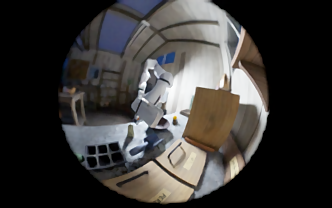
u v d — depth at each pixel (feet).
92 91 3.725
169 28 3.080
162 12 1.519
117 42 4.245
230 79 1.355
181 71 4.498
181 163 0.448
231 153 0.268
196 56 3.592
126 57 7.229
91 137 0.355
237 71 0.766
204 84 3.319
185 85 4.250
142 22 1.347
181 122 1.802
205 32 1.998
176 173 0.310
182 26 2.517
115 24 1.914
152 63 1.596
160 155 0.564
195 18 1.284
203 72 3.337
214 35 1.737
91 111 3.726
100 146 0.291
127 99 9.071
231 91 1.236
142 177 0.222
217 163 0.315
